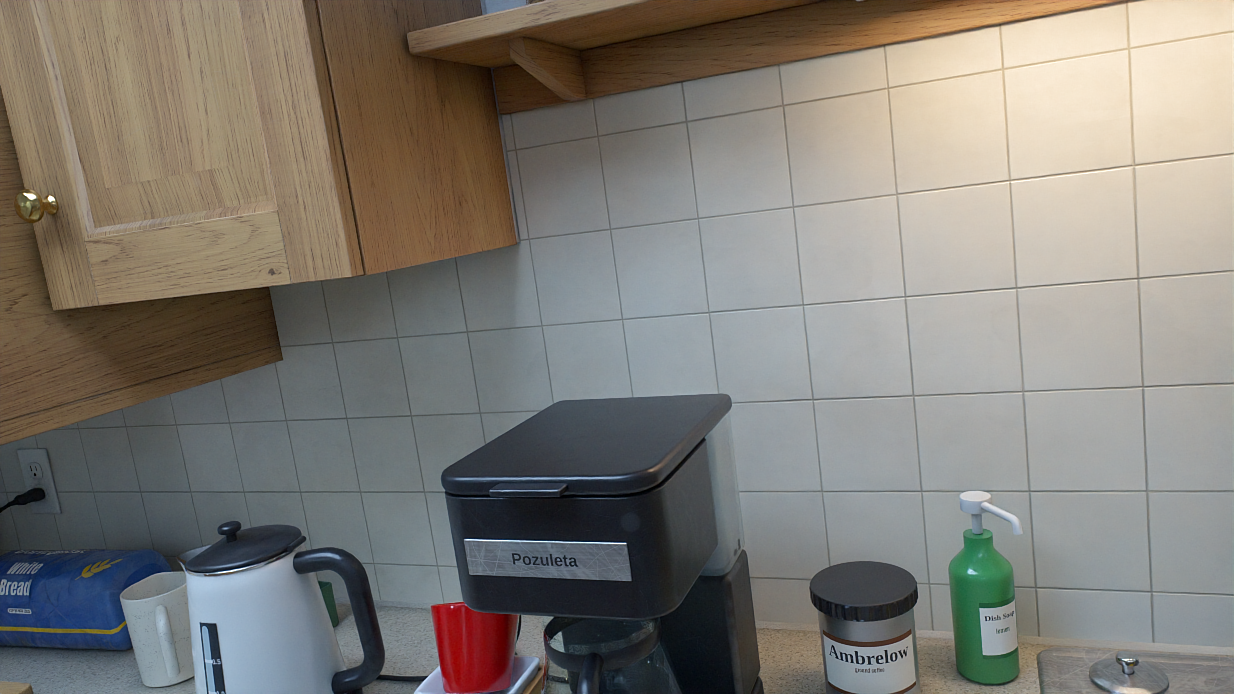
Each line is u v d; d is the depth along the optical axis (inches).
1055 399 36.21
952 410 37.75
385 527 50.08
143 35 33.39
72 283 37.23
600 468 26.67
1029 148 34.79
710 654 33.29
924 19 34.85
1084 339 35.40
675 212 40.45
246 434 52.51
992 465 37.60
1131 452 35.58
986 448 37.55
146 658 44.48
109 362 40.56
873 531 40.01
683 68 38.62
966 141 35.55
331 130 31.51
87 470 58.14
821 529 40.87
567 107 41.34
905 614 33.60
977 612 35.22
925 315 37.40
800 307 39.23
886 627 33.26
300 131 31.62
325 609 39.21
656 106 39.81
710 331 40.95
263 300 49.42
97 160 35.53
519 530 27.38
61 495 59.56
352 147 32.43
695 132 39.41
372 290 47.28
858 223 37.66
